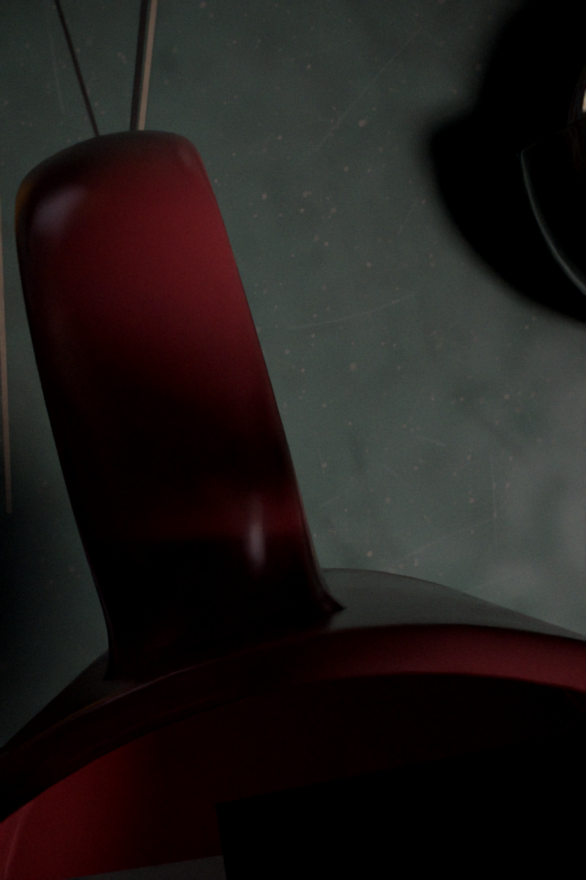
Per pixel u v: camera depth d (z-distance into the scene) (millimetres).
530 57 285
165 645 99
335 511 291
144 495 99
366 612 99
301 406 290
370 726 180
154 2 286
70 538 293
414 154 287
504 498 290
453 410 290
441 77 286
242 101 287
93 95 287
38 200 111
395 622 89
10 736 295
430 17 285
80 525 101
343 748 179
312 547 104
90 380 100
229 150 287
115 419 99
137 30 286
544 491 290
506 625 90
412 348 289
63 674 294
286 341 289
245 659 87
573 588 291
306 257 288
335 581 145
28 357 291
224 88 287
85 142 120
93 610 293
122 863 178
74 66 287
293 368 290
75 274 103
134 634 100
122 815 178
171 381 100
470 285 288
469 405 289
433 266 288
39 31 287
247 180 288
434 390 289
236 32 286
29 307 104
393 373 289
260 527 100
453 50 285
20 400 291
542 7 284
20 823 179
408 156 287
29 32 287
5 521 293
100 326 101
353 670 87
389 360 289
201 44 286
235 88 287
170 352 100
